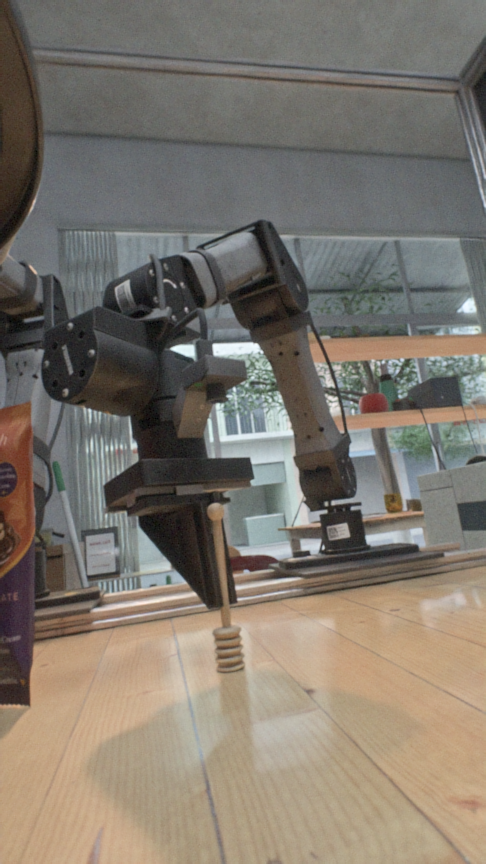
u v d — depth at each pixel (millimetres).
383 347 1986
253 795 175
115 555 2733
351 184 4031
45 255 3316
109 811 176
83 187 3496
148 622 543
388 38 3147
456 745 191
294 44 3108
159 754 216
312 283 4916
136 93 3311
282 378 656
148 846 154
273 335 633
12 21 152
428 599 474
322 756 196
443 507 1424
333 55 3216
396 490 6415
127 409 367
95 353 326
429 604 451
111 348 336
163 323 385
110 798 185
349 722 224
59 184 3461
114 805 180
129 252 4120
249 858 142
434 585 545
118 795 186
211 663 349
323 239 4000
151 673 344
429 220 4123
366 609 464
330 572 585
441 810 153
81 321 339
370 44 3173
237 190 3774
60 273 3305
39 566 598
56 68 883
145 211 3559
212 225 3653
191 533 364
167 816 169
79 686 335
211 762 203
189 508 367
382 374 2069
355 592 565
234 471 384
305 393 648
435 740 197
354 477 702
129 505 353
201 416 381
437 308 5748
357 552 655
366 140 4001
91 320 333
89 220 3446
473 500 1295
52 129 3512
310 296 5111
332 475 658
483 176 990
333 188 3981
